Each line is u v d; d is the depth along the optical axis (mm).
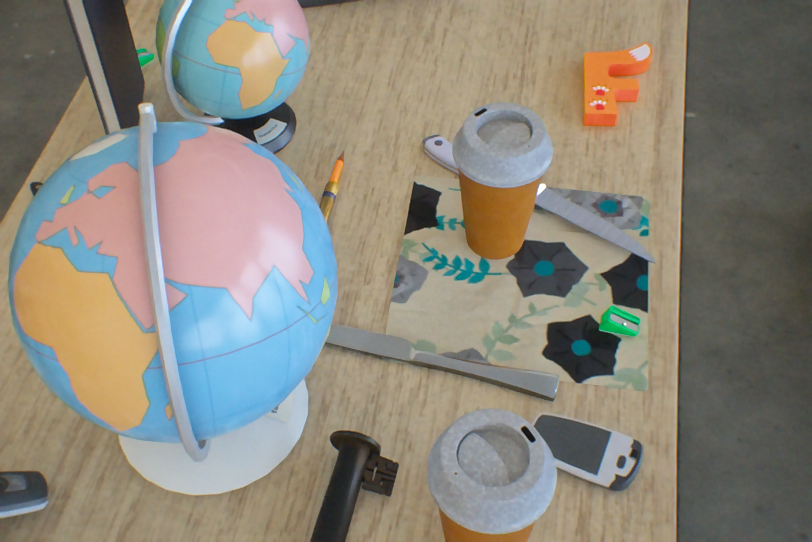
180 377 583
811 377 1922
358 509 730
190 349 576
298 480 745
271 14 853
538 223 895
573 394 786
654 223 894
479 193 803
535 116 798
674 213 901
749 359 1948
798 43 2520
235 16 841
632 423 770
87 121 988
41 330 593
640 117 978
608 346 812
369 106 996
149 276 556
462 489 601
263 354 599
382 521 724
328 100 1002
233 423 630
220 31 840
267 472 744
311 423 774
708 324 2000
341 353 813
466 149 785
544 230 890
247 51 846
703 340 1977
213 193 588
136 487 744
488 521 604
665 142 956
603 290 847
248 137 950
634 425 768
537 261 867
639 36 1054
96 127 983
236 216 587
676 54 1034
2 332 833
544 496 613
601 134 965
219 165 602
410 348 807
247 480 739
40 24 2622
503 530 605
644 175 930
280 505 733
